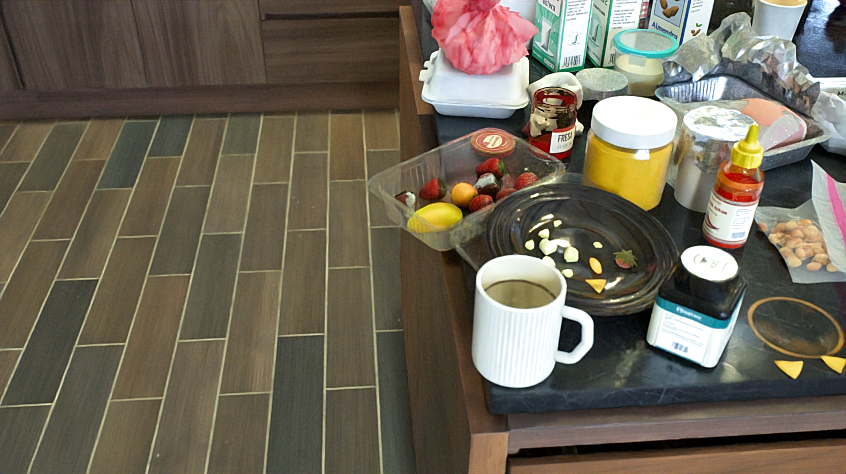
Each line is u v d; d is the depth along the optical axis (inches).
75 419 78.19
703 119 42.76
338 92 128.67
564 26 55.45
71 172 114.21
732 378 33.90
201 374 83.15
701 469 35.52
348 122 126.97
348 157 118.38
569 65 57.44
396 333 88.39
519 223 39.75
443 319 42.37
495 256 37.13
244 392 81.23
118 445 75.73
